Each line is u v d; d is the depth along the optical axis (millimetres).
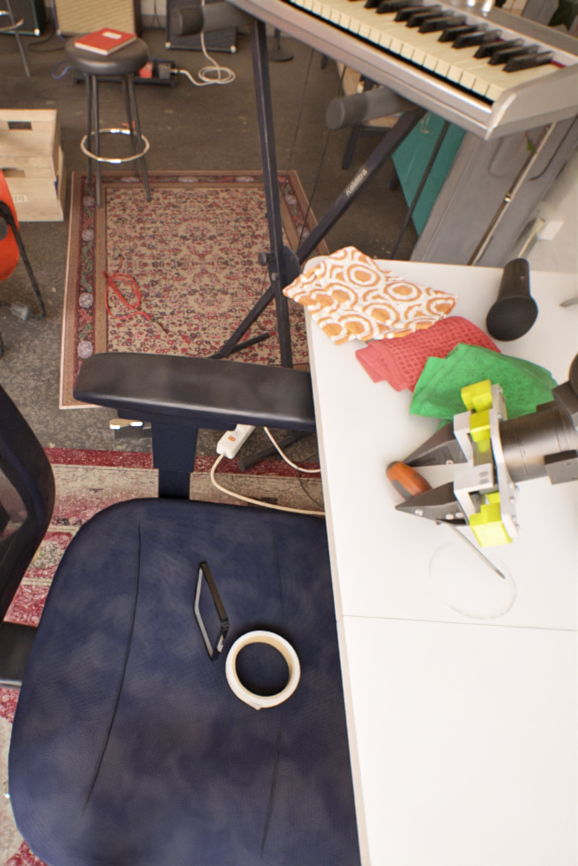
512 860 321
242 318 1843
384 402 531
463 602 414
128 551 705
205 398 572
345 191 989
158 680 608
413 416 522
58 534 1339
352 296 598
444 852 322
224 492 1433
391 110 745
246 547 716
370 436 505
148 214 2187
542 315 621
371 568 427
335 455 490
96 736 577
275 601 669
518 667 387
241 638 618
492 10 728
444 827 329
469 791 341
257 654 628
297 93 2956
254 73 1004
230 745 575
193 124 2682
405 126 834
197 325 1812
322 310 597
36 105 2724
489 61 655
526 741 359
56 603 668
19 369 1664
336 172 2468
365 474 480
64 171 2267
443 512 412
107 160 2037
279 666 622
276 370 603
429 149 1849
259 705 589
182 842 531
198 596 616
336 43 757
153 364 599
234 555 707
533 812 336
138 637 637
